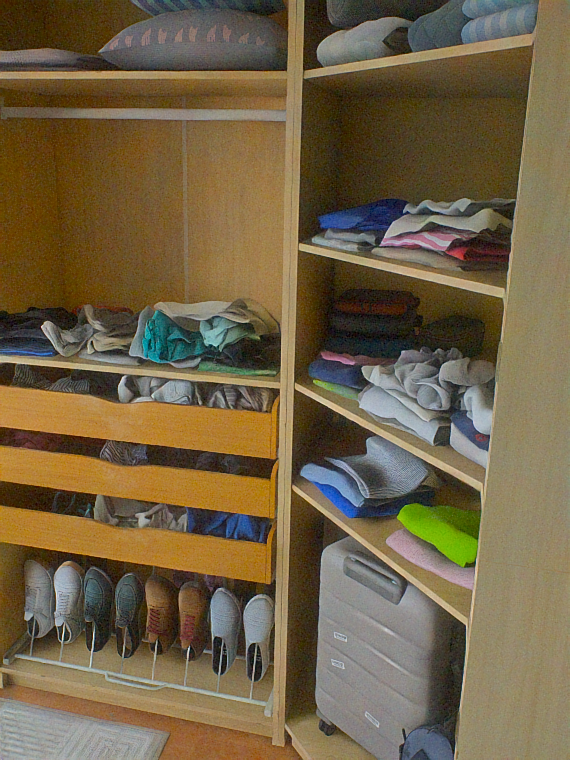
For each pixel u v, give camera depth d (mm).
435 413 1612
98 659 2600
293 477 2104
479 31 1313
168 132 2457
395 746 2017
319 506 1967
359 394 1804
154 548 2234
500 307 2366
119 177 2542
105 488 2251
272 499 2124
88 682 2486
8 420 2267
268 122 2370
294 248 1889
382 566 1959
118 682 2434
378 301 2216
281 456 2063
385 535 1814
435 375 1725
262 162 2410
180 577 2622
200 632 2453
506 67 1467
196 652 2438
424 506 1789
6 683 2590
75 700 2527
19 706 2487
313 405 2307
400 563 1691
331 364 1963
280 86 1991
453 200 2310
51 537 2316
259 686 2487
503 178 2257
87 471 2250
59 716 2448
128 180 2537
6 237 2354
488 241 1589
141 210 2556
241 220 2481
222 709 2380
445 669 1921
